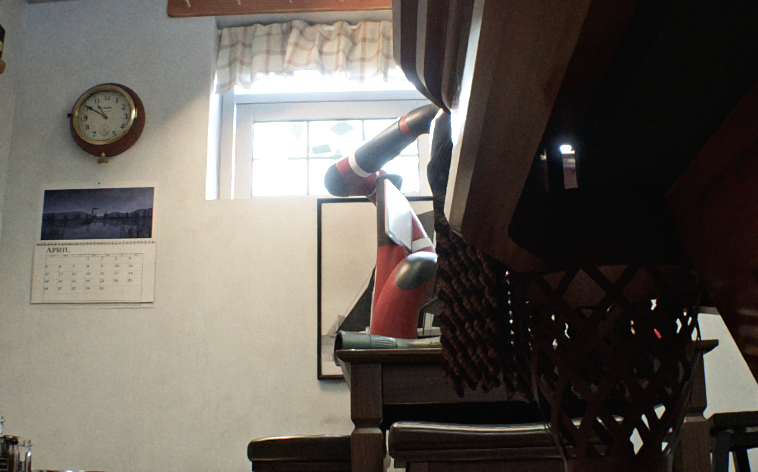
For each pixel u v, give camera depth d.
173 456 2.944
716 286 0.567
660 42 0.418
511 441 1.801
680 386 0.641
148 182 3.199
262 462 2.184
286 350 3.032
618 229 0.594
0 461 2.088
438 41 0.480
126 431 2.969
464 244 0.606
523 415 2.724
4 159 3.199
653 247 0.592
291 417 2.972
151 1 3.400
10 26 3.244
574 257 0.598
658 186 0.607
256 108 3.534
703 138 0.529
